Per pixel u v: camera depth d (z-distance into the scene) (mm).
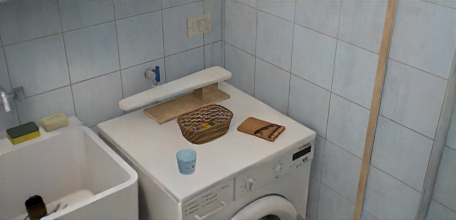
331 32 1682
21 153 1670
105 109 1940
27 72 1683
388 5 1405
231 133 1800
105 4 1773
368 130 1599
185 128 1700
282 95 1978
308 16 1742
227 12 2096
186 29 2046
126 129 1820
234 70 2181
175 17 1988
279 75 1956
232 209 1678
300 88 1884
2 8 1554
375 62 1577
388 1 1402
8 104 1447
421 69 1455
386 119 1610
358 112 1694
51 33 1686
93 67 1837
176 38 2031
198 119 1834
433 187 1479
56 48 1717
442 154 1485
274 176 1749
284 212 1809
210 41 2154
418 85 1479
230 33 2124
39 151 1709
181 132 1763
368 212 1798
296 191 1894
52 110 1796
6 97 1445
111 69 1889
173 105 1952
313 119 1879
